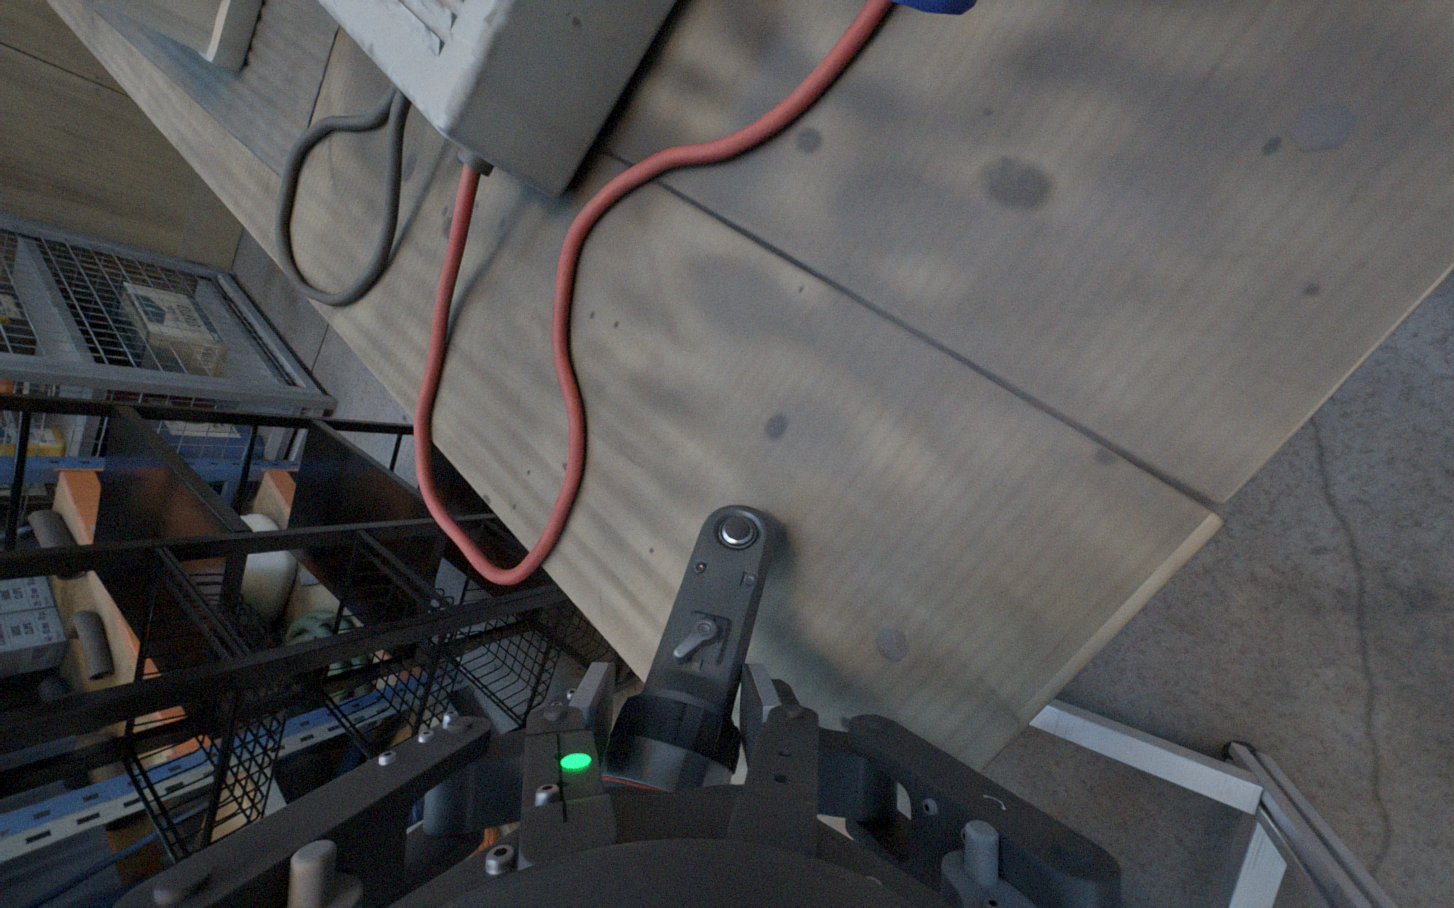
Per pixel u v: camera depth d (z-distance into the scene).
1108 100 0.171
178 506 0.774
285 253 0.406
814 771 0.093
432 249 0.332
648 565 0.253
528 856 0.065
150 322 1.821
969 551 0.189
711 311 0.237
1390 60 0.141
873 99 0.205
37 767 0.614
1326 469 0.697
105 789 0.919
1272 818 0.600
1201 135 0.159
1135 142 0.167
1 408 0.811
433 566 0.964
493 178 0.306
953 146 0.191
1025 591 0.180
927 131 0.195
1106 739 0.689
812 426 0.215
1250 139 0.154
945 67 0.194
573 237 0.267
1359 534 0.683
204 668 0.486
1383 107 0.142
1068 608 0.175
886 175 0.202
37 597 1.365
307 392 1.754
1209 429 0.159
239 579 0.719
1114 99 0.170
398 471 1.643
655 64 0.253
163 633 0.796
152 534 0.819
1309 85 0.149
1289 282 0.150
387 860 0.090
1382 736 0.672
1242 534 0.735
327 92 0.390
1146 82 0.166
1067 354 0.175
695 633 0.167
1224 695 0.743
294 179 0.407
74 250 1.855
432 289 0.331
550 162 0.253
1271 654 0.721
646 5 0.231
